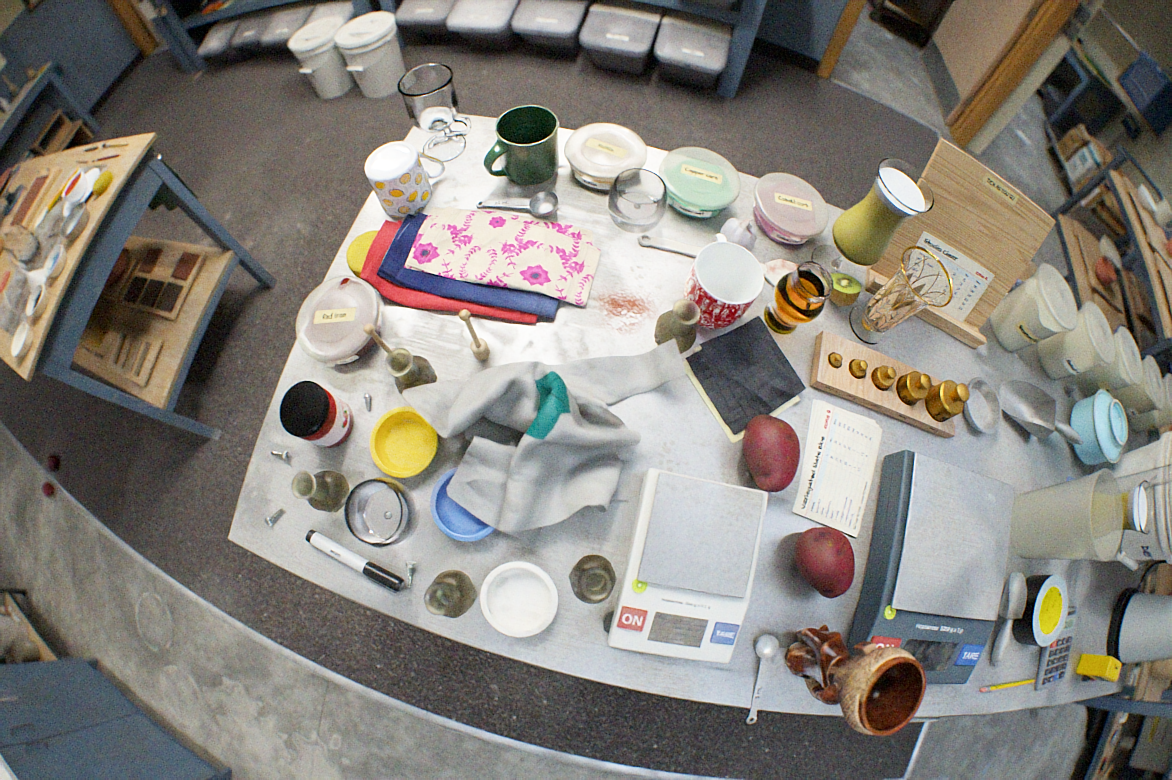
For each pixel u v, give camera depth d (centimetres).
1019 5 100.8
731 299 59.5
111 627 122.7
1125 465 45.3
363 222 63.2
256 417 147.3
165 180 91.8
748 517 48.0
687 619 46.7
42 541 128.7
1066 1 68.6
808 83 196.8
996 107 155.3
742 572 46.5
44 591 122.2
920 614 44.0
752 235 59.0
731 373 56.8
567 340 58.5
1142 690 43.8
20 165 86.5
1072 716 110.9
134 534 134.1
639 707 126.1
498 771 119.7
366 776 116.9
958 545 45.1
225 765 112.6
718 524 47.8
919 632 43.9
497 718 124.6
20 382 149.8
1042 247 177.8
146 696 116.5
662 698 126.8
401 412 53.9
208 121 191.6
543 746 122.4
